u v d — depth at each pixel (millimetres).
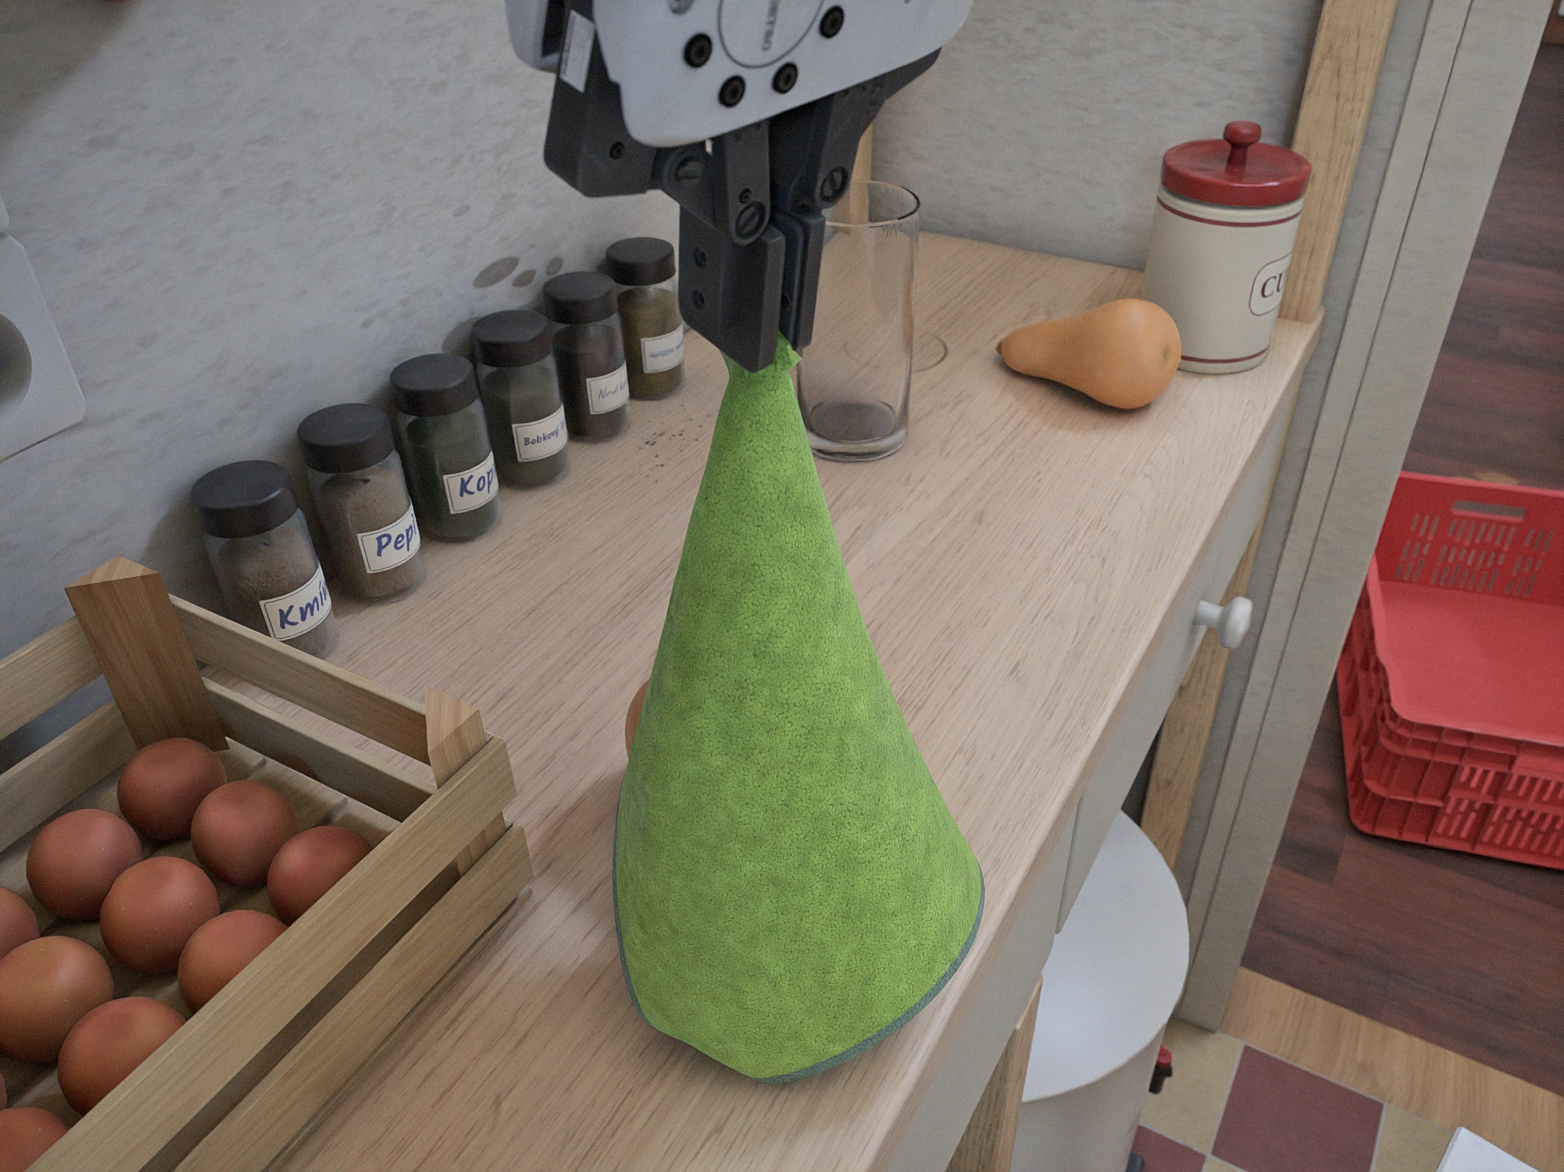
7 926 440
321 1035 395
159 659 515
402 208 634
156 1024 401
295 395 609
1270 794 1180
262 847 472
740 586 342
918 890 400
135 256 515
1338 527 1002
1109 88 913
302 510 634
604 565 667
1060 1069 921
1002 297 935
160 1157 401
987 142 981
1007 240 1017
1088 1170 1020
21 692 483
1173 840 1222
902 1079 424
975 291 944
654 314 778
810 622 351
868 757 377
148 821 490
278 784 533
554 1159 403
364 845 465
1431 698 1816
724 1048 412
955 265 985
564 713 574
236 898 488
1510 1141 1290
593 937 473
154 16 493
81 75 475
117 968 459
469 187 670
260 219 562
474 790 429
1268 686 1116
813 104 294
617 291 814
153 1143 344
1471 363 2688
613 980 457
